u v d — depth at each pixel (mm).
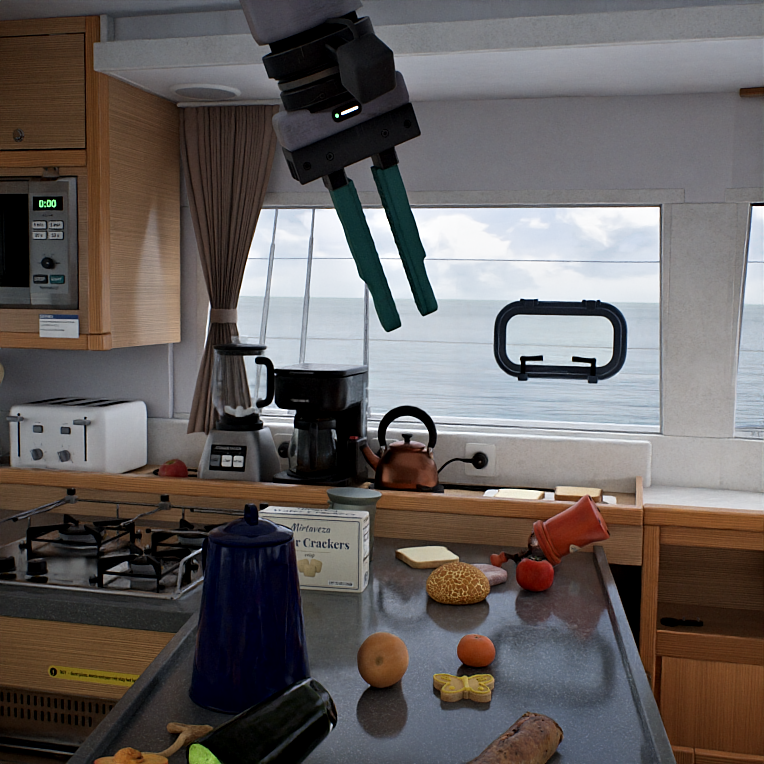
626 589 2395
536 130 2398
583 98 2367
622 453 2370
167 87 2339
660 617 2203
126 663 1589
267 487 2162
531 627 1546
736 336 2323
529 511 2031
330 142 601
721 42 1854
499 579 1771
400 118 608
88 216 2205
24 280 2245
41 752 1611
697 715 2897
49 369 2728
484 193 2433
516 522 2048
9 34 2220
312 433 2200
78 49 2184
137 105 2349
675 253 2345
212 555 1233
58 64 2198
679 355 2361
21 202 2232
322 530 1713
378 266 642
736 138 2293
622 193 2357
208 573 1237
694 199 2326
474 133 2433
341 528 1708
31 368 2741
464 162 2444
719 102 2297
